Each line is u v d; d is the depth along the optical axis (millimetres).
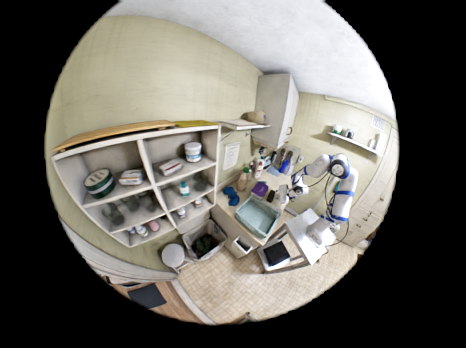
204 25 273
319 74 461
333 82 450
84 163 182
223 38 379
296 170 1320
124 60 194
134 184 275
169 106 407
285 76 595
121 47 156
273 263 593
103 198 177
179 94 416
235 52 516
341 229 614
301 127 1160
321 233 347
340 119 709
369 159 418
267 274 569
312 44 229
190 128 344
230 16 213
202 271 642
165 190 510
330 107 780
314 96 908
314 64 380
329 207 379
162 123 299
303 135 1159
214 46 411
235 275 610
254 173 1159
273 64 589
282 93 661
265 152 1609
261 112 698
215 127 425
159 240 612
